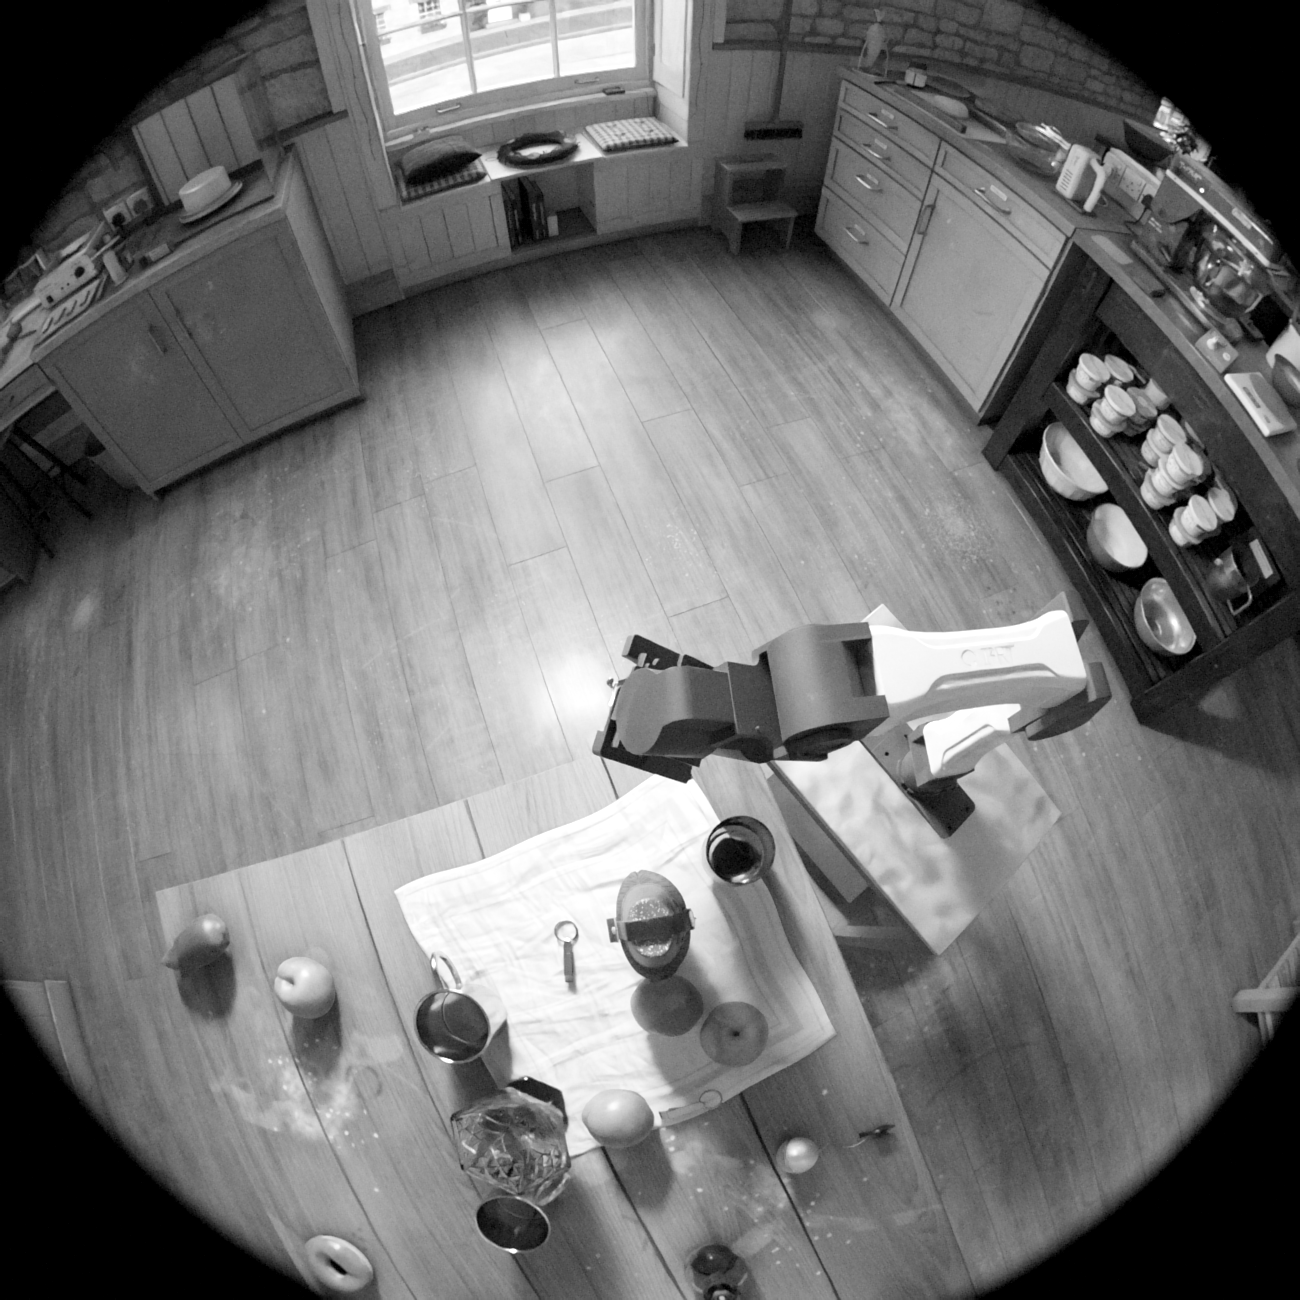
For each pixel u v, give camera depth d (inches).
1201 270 38.92
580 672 67.20
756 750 17.98
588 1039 26.24
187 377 62.12
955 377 78.72
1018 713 20.15
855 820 32.67
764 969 27.68
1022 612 70.52
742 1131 24.24
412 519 74.74
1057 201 49.28
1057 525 71.18
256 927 27.53
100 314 46.97
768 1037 26.27
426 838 30.04
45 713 63.09
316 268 64.37
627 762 21.35
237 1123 22.51
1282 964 45.36
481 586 71.11
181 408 65.59
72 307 46.07
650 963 21.56
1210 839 57.93
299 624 69.09
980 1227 40.88
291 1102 23.60
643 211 94.40
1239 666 46.87
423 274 89.81
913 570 72.50
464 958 27.67
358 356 87.25
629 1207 22.39
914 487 77.40
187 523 75.29
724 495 76.17
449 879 29.21
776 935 28.33
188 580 71.56
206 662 66.95
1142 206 49.48
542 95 79.55
